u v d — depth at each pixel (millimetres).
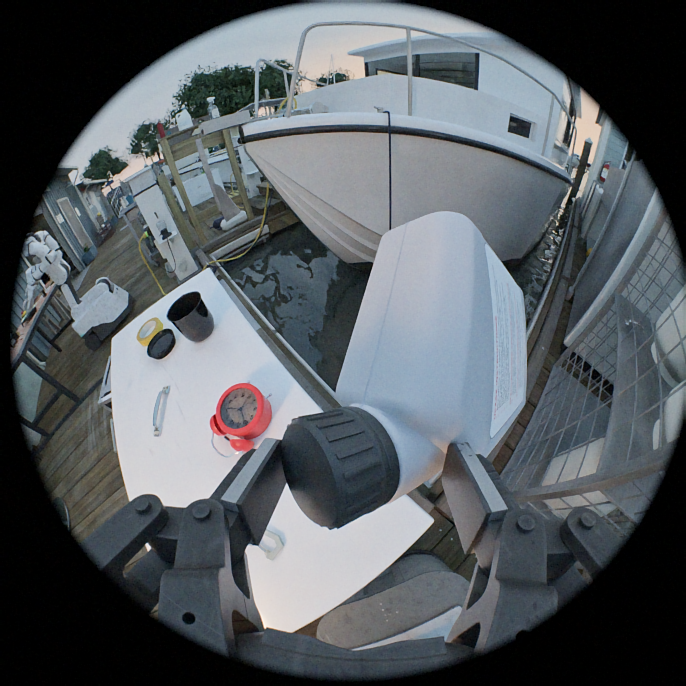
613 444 276
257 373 505
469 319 84
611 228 824
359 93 829
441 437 77
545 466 719
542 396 923
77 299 1224
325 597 229
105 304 1391
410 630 297
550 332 1146
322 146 916
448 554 622
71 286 1129
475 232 101
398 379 78
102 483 743
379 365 86
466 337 82
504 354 130
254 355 537
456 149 913
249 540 51
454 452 73
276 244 2918
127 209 1544
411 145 906
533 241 1870
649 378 334
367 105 864
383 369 84
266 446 76
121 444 385
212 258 2170
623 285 525
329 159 996
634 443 256
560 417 838
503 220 1473
